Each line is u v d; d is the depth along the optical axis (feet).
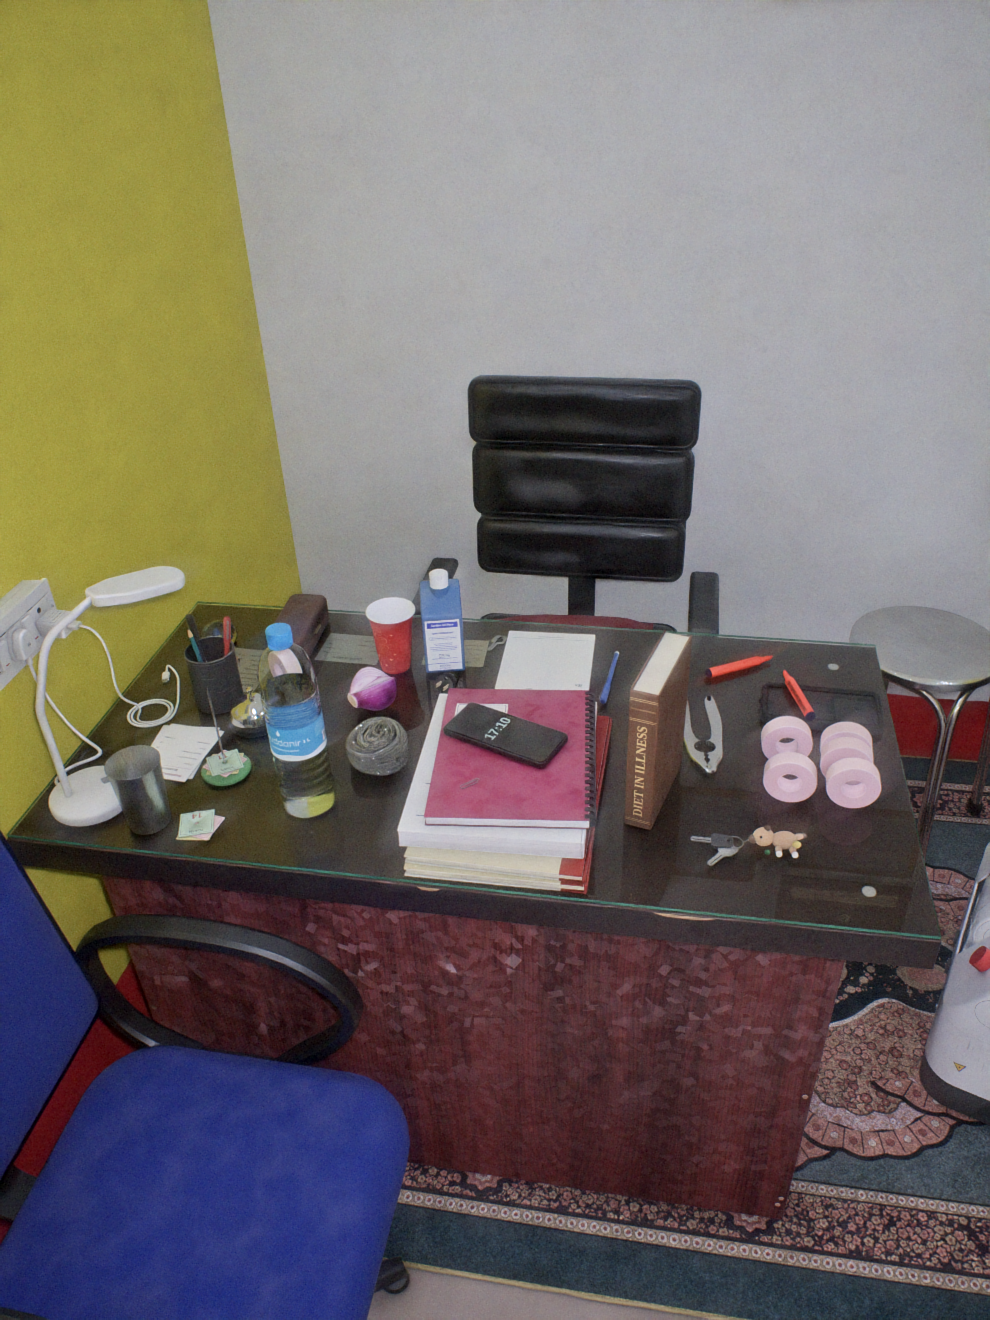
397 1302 5.190
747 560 7.915
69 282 5.235
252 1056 4.978
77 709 5.593
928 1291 5.106
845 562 7.775
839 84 6.061
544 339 7.246
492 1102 5.309
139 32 5.687
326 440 7.997
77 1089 5.838
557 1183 5.637
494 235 6.912
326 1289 3.820
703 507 7.737
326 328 7.490
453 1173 5.735
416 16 6.264
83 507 5.513
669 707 4.265
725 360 7.097
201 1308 3.758
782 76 6.092
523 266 6.991
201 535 6.909
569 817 4.204
